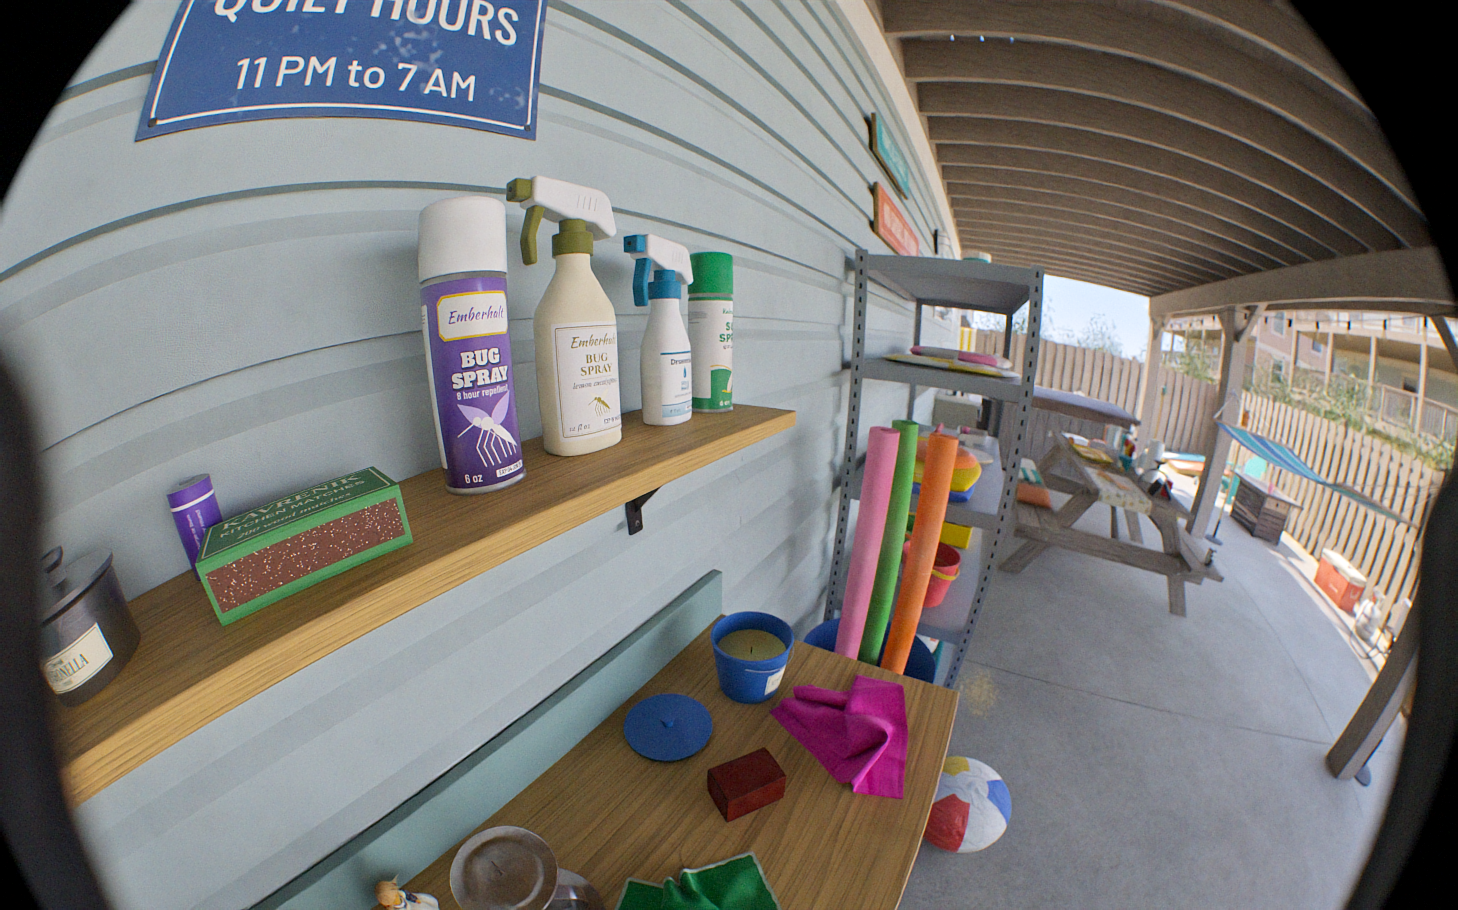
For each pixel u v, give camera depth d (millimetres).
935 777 479
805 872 383
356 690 309
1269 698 1094
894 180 1357
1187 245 1986
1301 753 693
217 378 177
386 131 204
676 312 421
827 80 775
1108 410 3858
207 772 175
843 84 872
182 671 97
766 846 417
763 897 357
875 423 1714
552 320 307
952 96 1480
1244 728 1036
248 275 166
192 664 102
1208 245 1676
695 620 751
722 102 531
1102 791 1100
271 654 127
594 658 580
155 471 140
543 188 262
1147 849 809
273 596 152
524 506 260
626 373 516
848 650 1097
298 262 195
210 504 159
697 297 466
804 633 1464
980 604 1186
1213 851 644
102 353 84
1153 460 1983
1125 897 695
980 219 3346
